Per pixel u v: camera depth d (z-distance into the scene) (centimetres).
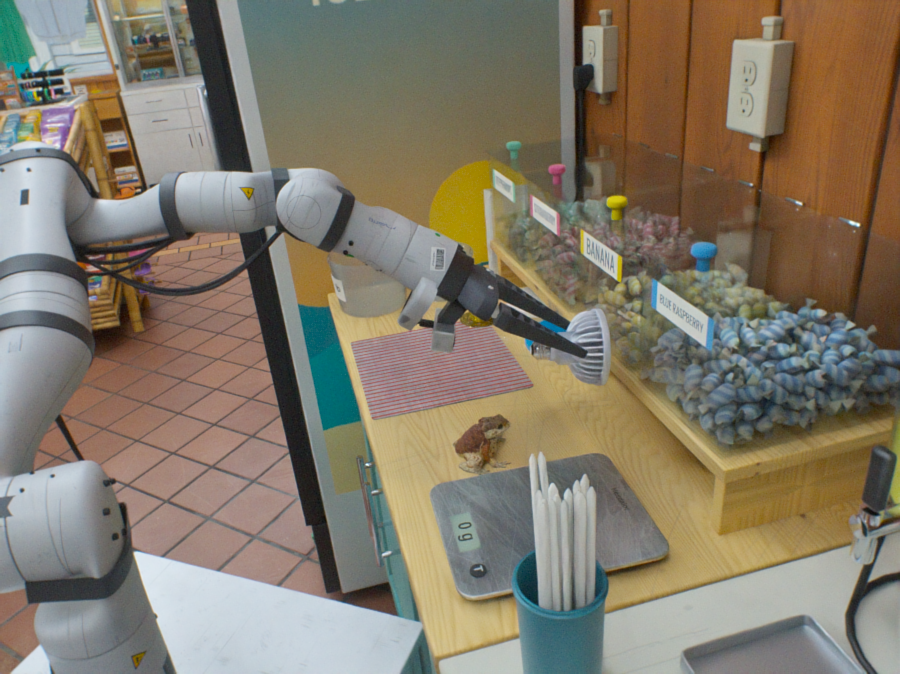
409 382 114.4
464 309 86.8
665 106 122.1
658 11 118.6
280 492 239.1
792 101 92.7
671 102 120.1
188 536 223.7
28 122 341.6
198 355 336.1
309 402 163.3
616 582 74.3
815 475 78.4
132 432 280.9
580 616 54.0
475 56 140.3
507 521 81.4
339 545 182.6
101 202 87.4
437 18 135.7
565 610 55.8
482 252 158.2
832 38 84.4
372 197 147.0
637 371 91.9
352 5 131.2
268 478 246.3
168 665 69.5
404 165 145.9
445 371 116.5
